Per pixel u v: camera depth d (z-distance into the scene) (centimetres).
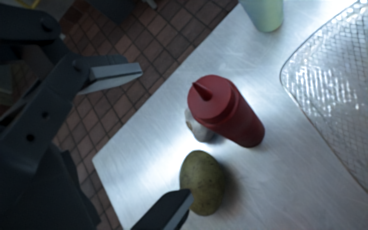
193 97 23.0
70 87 9.1
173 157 42.6
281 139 34.7
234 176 36.6
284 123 35.1
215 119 22.1
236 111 22.3
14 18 8.0
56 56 9.5
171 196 14.4
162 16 181.3
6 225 6.5
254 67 39.5
